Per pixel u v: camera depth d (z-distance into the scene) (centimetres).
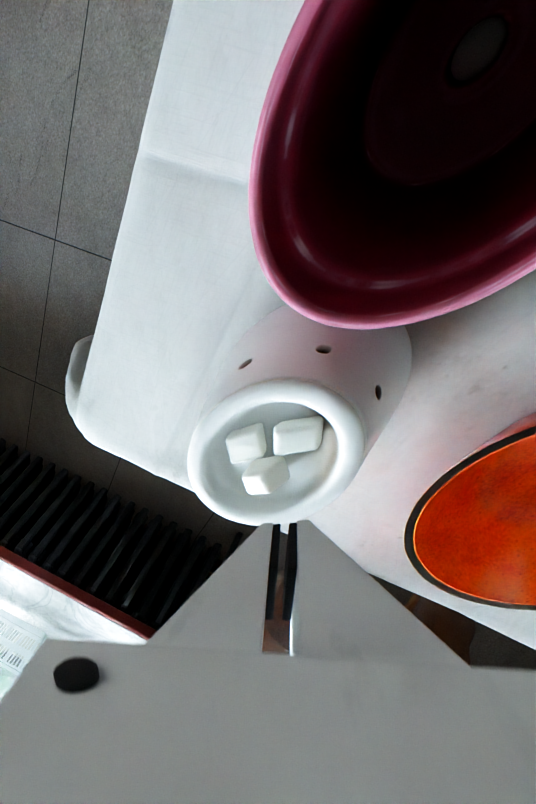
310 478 27.9
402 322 20.5
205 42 24.9
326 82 19.7
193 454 29.2
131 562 112.5
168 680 5.2
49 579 99.4
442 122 22.2
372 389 24.0
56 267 102.8
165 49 26.2
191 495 127.8
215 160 28.1
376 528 39.1
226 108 26.3
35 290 109.2
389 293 21.9
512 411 29.1
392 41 21.2
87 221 93.1
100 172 86.2
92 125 81.9
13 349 124.2
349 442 24.0
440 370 29.6
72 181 89.6
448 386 29.9
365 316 21.1
